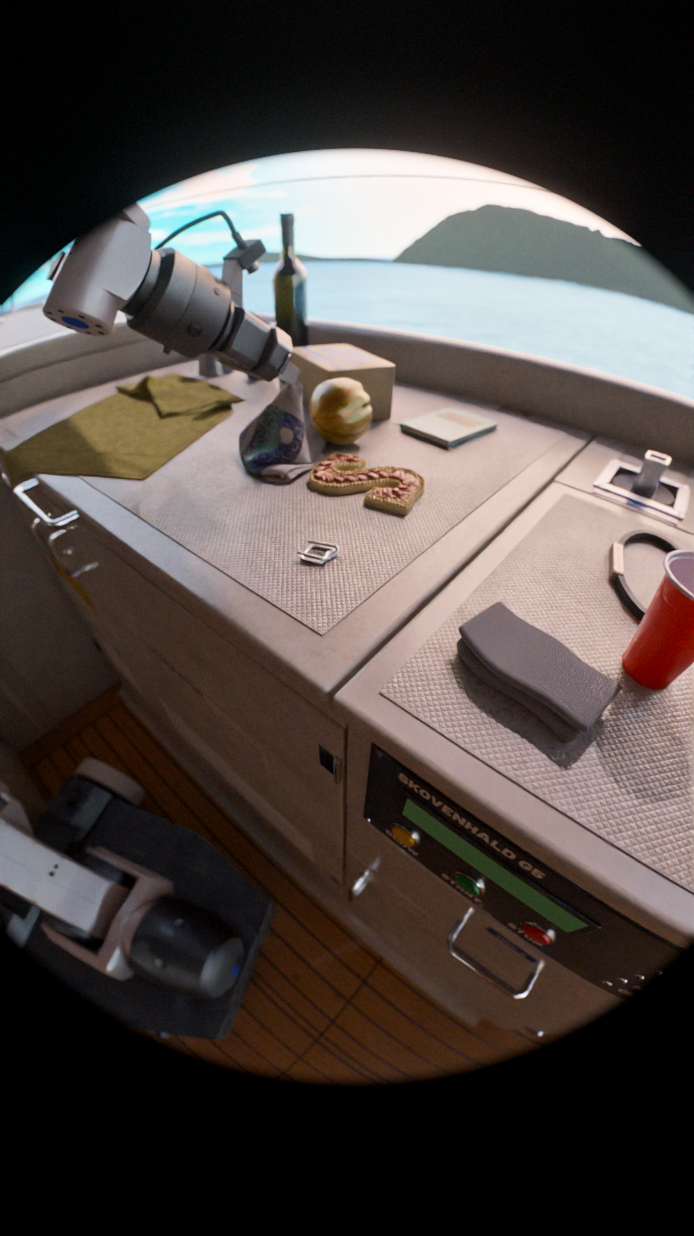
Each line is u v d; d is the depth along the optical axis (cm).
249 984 83.7
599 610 36.9
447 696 29.8
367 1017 79.6
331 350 73.0
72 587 95.1
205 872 87.0
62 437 65.5
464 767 26.1
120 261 29.1
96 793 95.1
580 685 27.6
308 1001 81.8
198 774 120.3
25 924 72.7
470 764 26.2
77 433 66.5
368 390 66.3
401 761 27.8
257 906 82.6
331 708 33.4
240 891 84.6
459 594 38.2
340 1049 74.7
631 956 24.3
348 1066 71.5
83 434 66.0
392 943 85.7
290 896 98.2
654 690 30.4
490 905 34.6
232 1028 76.4
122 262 29.3
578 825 23.3
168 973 59.9
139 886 70.2
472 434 65.5
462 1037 75.9
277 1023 78.0
